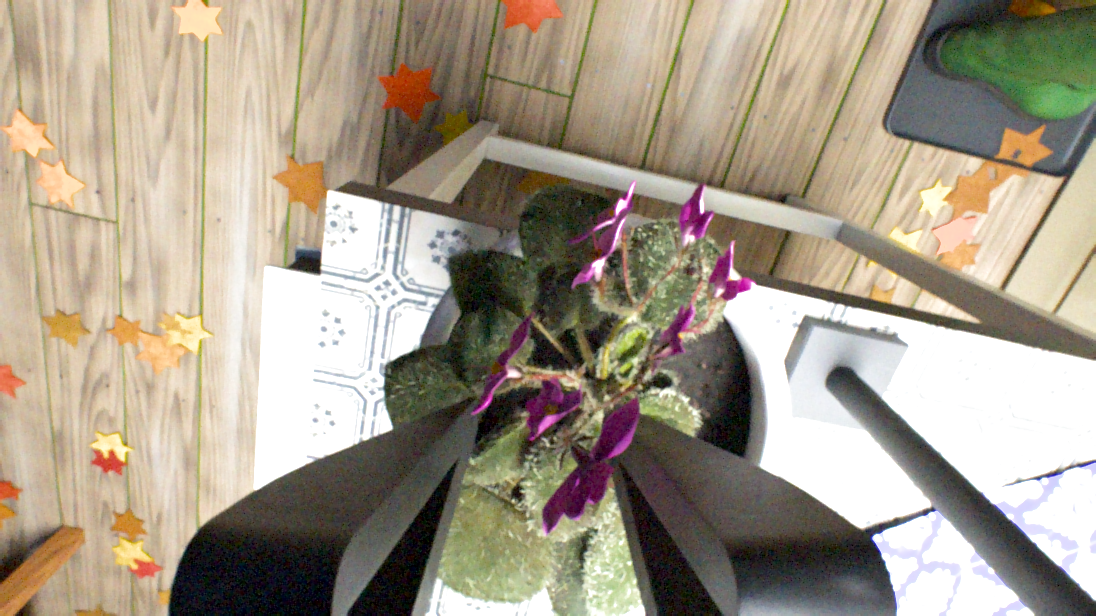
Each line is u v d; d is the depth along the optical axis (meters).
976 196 0.993
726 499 0.081
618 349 0.161
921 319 0.323
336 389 0.326
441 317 0.163
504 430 0.150
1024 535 0.197
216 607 0.064
